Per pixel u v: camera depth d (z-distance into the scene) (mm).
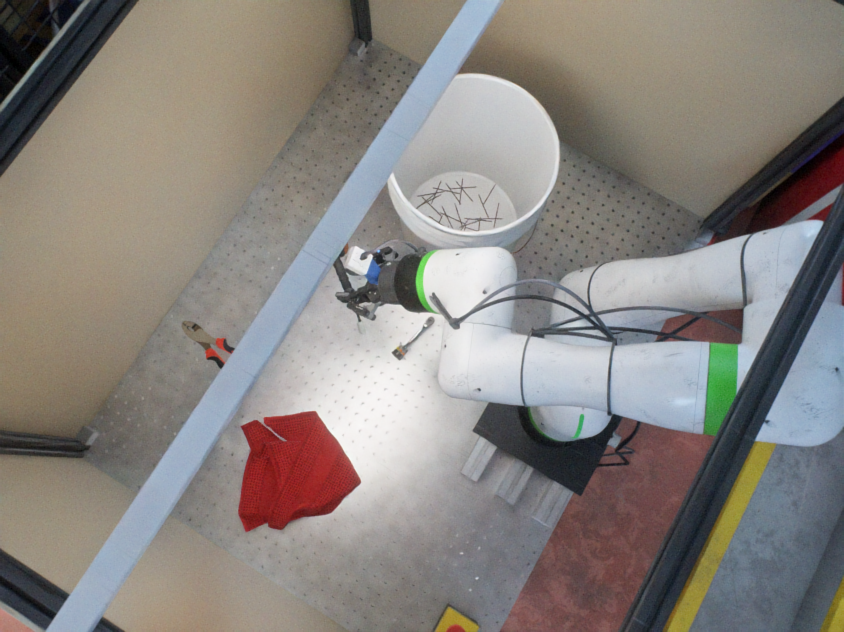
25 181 945
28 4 1592
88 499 1230
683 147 1410
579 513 2302
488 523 1453
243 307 1547
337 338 1533
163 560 1151
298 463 1446
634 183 1615
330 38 1553
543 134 1284
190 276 1549
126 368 1506
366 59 1678
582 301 978
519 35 1378
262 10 1247
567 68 1387
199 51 1142
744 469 2166
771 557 2115
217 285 1557
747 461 2177
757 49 1095
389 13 1556
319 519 1452
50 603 730
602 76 1351
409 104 836
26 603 731
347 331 1537
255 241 1580
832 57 1034
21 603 730
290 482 1446
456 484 1469
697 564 2116
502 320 1045
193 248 1491
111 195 1133
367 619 1412
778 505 2147
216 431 753
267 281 1560
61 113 939
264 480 1459
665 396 924
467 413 1501
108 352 1398
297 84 1525
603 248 1582
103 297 1273
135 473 1470
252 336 775
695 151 1400
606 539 2285
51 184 994
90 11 877
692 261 1059
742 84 1175
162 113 1140
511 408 1457
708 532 749
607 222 1595
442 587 1435
